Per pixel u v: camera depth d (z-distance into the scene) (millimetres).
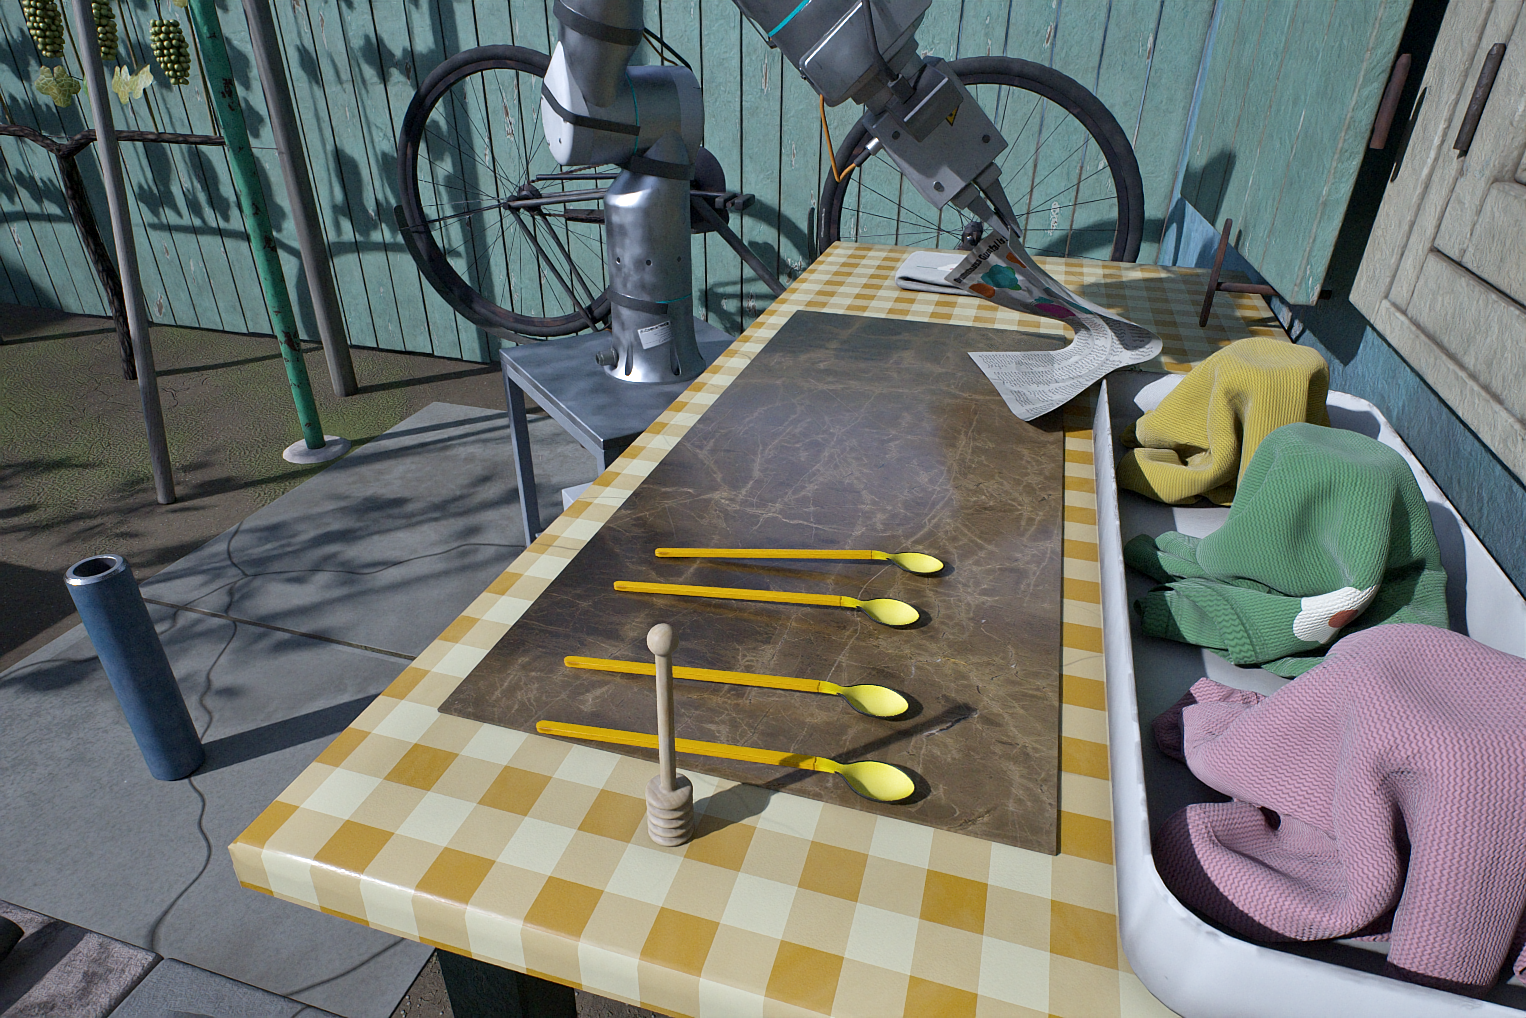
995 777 420
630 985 350
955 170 725
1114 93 2126
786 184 2448
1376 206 859
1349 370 863
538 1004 504
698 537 608
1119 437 743
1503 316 550
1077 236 2297
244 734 1504
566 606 538
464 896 365
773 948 346
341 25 2603
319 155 2826
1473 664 323
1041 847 385
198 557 1983
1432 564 484
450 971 492
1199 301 1111
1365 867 309
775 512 639
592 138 1170
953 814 401
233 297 3198
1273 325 1029
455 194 2754
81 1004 374
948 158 720
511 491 2259
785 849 387
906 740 441
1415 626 342
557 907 361
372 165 2787
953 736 444
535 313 2871
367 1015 1088
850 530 617
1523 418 512
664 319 1325
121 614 1265
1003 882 373
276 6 2632
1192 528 620
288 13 2632
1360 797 310
